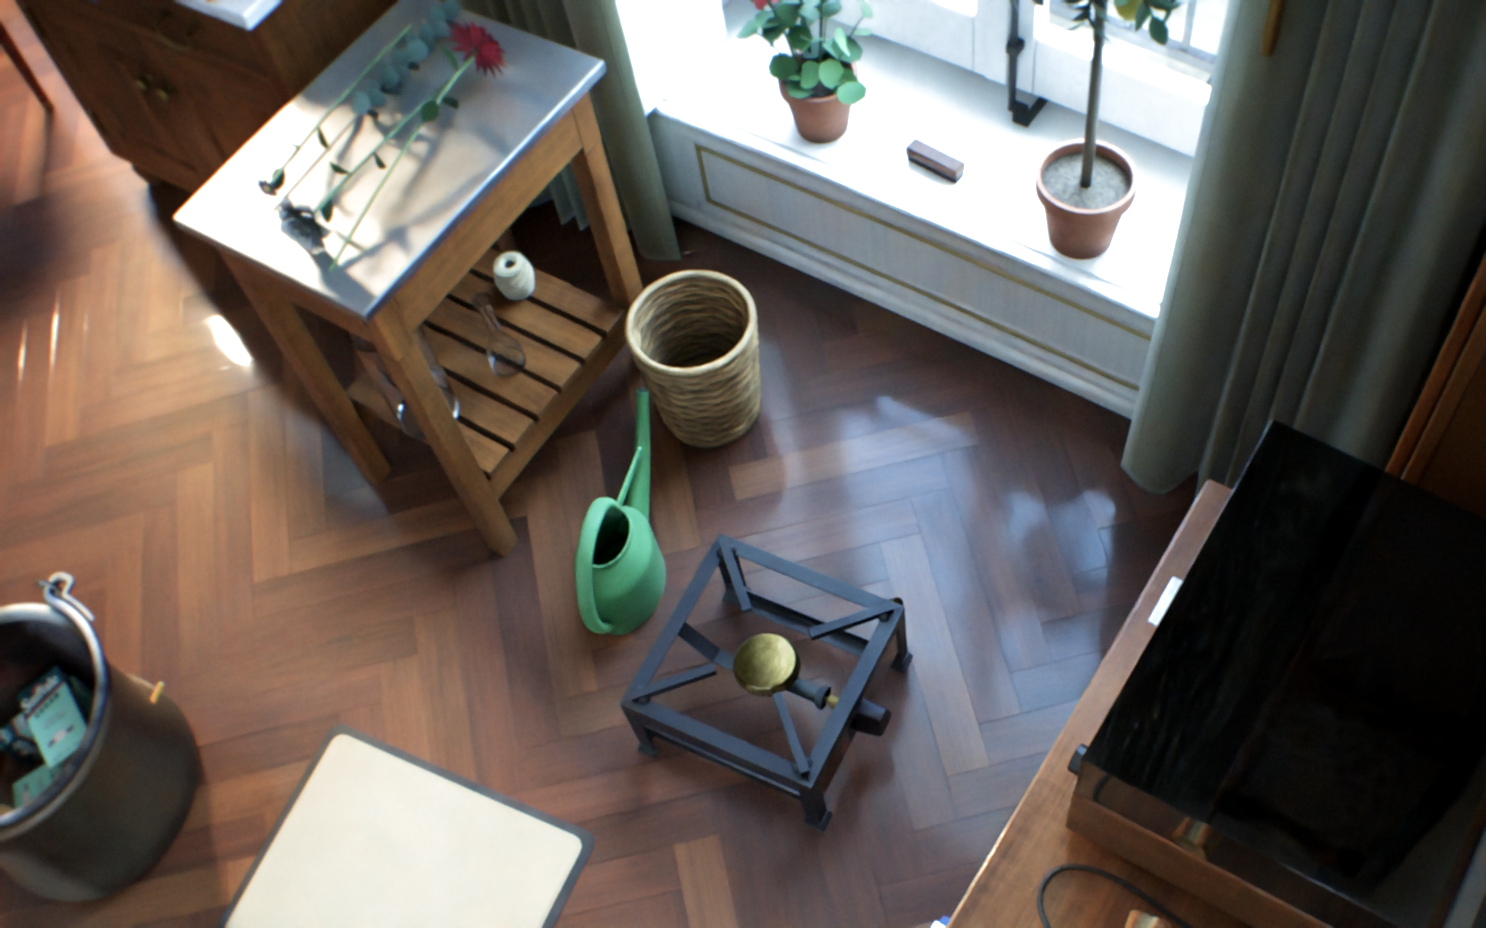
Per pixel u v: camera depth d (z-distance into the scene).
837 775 2.284
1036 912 1.465
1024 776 2.272
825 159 2.469
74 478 2.601
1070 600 2.409
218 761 2.327
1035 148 2.465
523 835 2.248
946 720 2.320
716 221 2.775
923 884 2.199
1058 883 1.477
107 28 2.346
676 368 2.331
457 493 2.547
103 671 2.032
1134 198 2.253
